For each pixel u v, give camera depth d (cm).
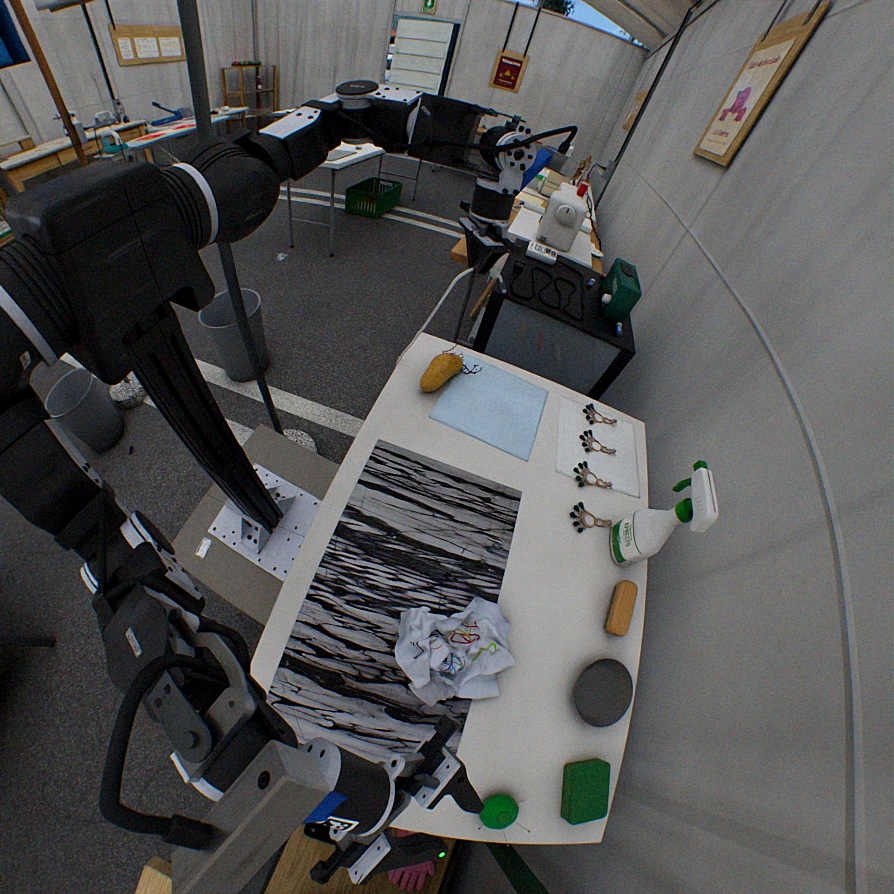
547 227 103.7
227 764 11.1
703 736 33.9
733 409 56.1
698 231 80.5
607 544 57.9
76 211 10.9
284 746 10.4
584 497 61.7
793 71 34.5
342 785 14.1
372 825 13.8
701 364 70.3
